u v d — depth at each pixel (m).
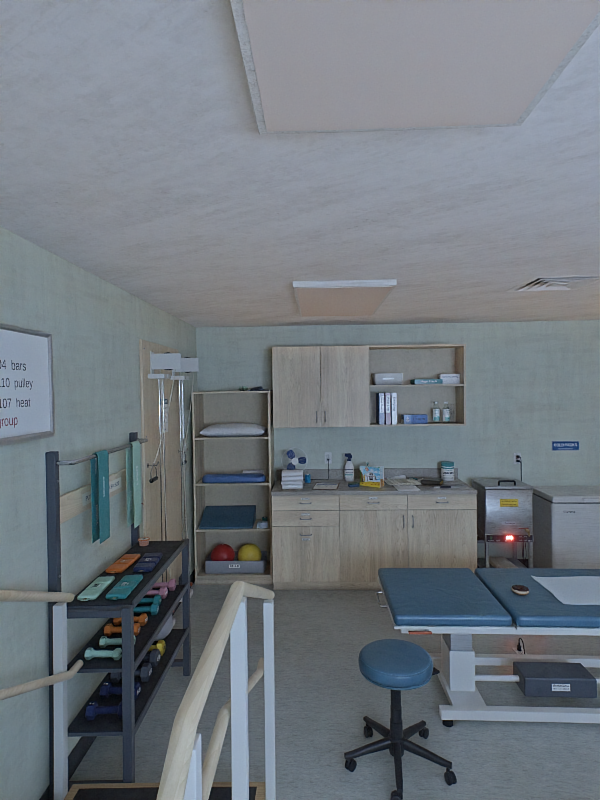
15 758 2.055
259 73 0.979
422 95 1.059
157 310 3.883
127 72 1.037
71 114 1.190
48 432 2.261
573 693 2.973
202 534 5.043
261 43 0.897
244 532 5.172
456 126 1.191
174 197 1.688
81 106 1.158
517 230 2.102
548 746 2.646
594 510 4.548
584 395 5.062
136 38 0.940
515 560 4.914
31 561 2.154
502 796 2.333
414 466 5.122
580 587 3.064
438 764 2.421
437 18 0.846
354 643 3.677
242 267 2.648
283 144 1.335
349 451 5.132
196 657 3.522
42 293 2.262
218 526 4.814
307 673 3.304
